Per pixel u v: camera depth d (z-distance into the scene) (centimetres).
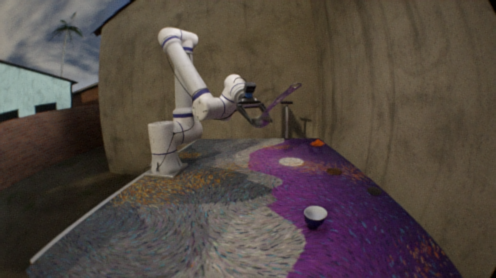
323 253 38.3
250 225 54.0
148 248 40.5
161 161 91.6
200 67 208.8
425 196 40.3
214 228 52.6
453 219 21.8
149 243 42.7
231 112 87.7
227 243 45.8
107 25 204.6
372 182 72.9
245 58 200.1
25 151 181.9
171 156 94.7
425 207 38.9
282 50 192.4
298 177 88.3
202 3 186.5
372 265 29.1
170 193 74.6
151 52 210.3
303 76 196.8
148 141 242.4
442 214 28.3
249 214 60.1
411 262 23.4
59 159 305.7
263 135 219.7
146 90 224.3
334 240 42.3
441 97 32.2
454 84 24.1
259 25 187.7
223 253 41.8
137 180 86.3
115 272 28.5
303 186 78.3
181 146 236.9
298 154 126.1
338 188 72.7
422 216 39.4
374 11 60.7
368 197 61.0
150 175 92.0
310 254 38.9
